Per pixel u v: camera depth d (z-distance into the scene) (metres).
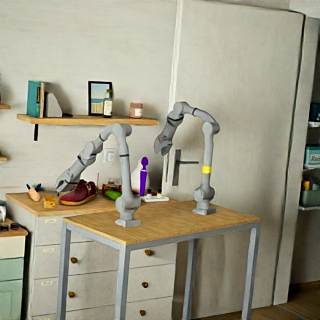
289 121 4.795
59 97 4.066
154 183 4.525
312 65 4.842
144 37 4.295
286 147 4.822
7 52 3.854
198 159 4.440
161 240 3.313
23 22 3.873
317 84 5.134
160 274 4.116
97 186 4.211
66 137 4.135
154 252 4.065
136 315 4.076
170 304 4.195
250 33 4.483
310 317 4.874
